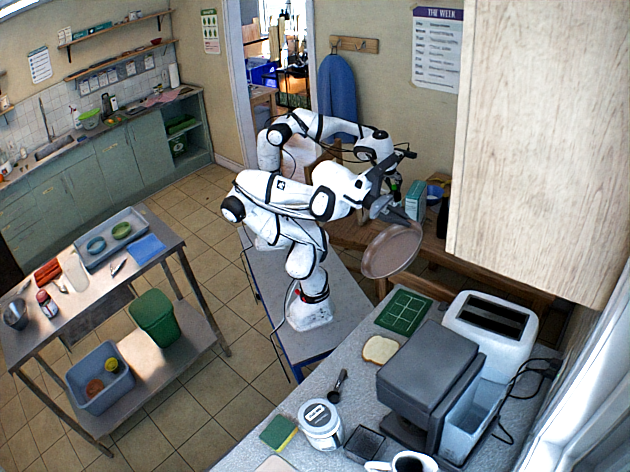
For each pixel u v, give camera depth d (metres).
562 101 0.492
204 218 3.146
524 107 0.527
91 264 1.283
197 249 2.792
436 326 0.814
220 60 3.165
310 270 1.373
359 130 1.722
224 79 3.256
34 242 2.224
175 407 1.642
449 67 2.056
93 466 1.156
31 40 2.009
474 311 1.021
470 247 0.703
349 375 1.038
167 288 2.401
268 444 0.796
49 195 2.313
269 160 1.731
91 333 1.922
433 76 2.136
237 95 3.244
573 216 0.562
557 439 0.685
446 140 2.298
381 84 2.355
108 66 2.915
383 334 1.174
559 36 0.451
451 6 1.873
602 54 0.431
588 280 0.596
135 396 1.460
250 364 1.976
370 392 0.993
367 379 1.030
